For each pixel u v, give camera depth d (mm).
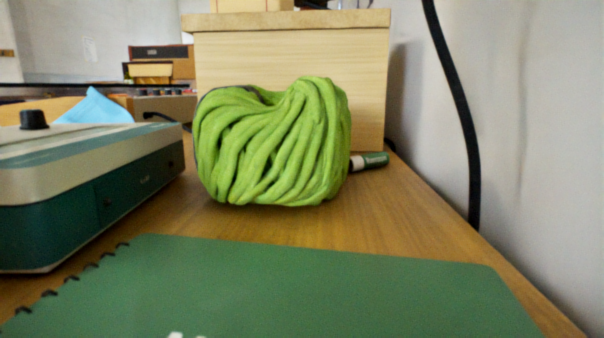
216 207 207
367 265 116
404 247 153
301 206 208
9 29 2997
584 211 132
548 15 155
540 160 159
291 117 179
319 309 93
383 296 99
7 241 122
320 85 208
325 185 192
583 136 133
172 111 621
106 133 212
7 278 130
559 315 107
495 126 202
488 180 210
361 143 383
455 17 268
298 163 178
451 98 274
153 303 96
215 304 96
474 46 233
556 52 149
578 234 134
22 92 1423
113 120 488
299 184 181
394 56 512
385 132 581
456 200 261
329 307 94
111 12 4347
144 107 531
